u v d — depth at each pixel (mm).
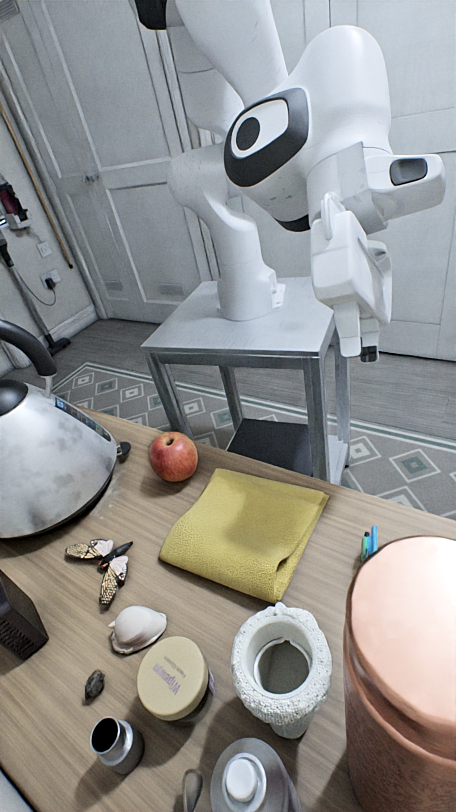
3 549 550
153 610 427
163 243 2512
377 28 1401
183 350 1005
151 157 2182
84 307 3219
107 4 1823
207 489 552
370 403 1874
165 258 2580
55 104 2299
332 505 504
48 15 1999
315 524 486
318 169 394
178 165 852
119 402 2283
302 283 1162
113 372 2567
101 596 454
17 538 561
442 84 1400
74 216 2766
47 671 413
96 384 2491
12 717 386
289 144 400
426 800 174
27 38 2138
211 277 2465
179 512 542
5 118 2443
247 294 1013
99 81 2070
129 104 2061
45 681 405
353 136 376
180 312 1168
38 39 2096
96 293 3155
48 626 451
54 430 529
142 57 1883
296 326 970
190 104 759
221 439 1874
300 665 369
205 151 847
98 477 562
